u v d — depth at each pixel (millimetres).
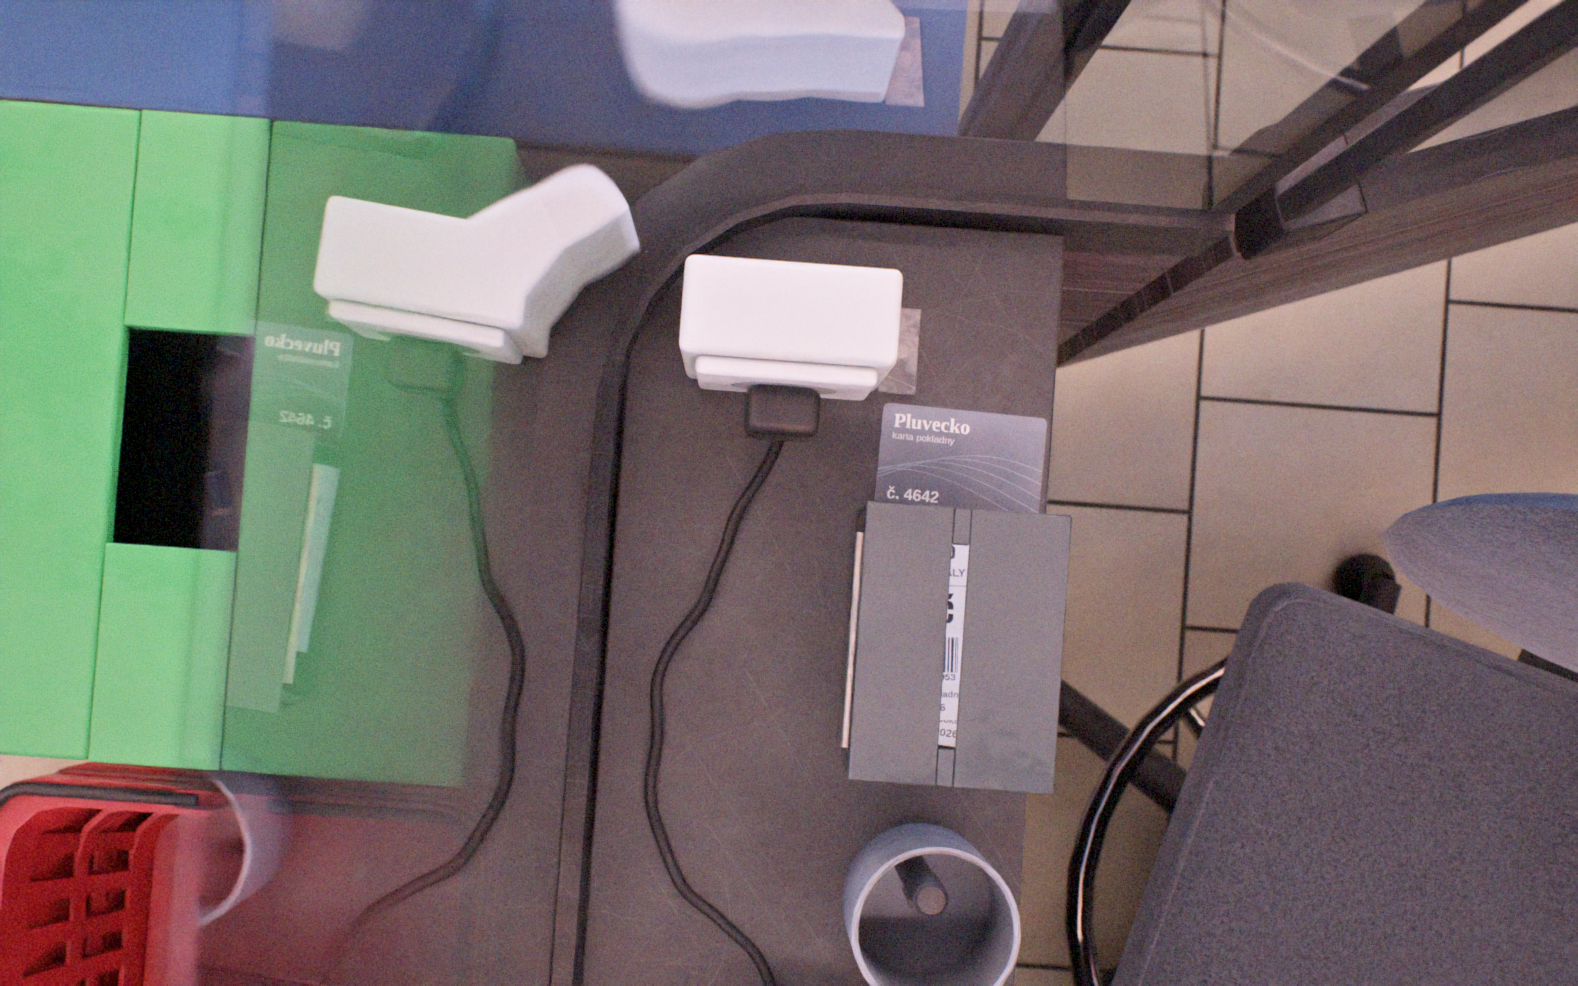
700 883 1074
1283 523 1877
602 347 1048
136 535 1246
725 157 1054
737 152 1054
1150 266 1208
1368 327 1884
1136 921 1297
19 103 956
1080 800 1866
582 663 1043
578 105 1645
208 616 949
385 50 1645
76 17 1642
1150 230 1069
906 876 992
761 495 1081
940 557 967
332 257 955
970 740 965
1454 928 1272
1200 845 1279
